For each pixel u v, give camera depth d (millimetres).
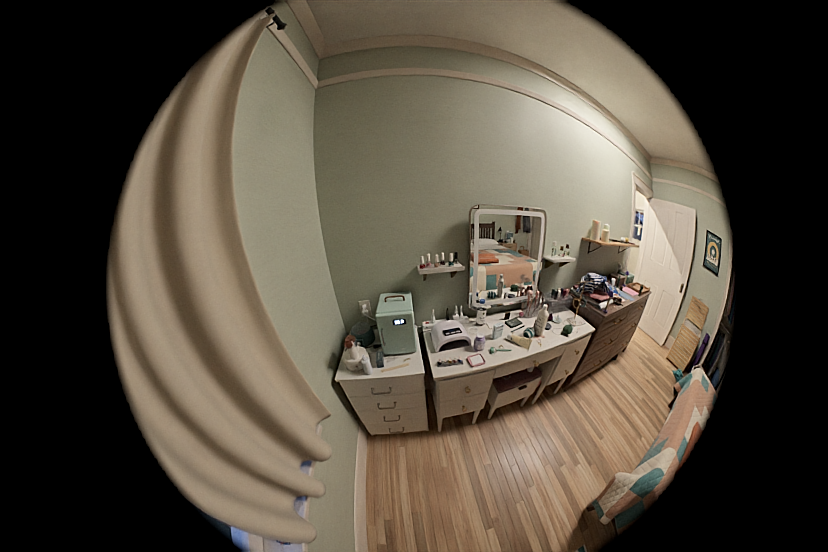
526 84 643
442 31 384
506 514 459
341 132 723
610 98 419
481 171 902
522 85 650
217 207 184
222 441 91
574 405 1046
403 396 886
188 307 119
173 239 83
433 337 1005
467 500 615
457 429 1127
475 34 377
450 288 1162
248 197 347
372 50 487
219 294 166
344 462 646
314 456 311
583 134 792
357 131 736
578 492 382
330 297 997
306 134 624
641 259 1499
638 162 832
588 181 960
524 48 389
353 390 828
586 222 1099
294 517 124
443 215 982
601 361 1169
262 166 381
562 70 450
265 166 396
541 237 1034
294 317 602
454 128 788
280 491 169
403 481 773
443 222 998
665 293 1037
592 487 350
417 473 828
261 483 138
